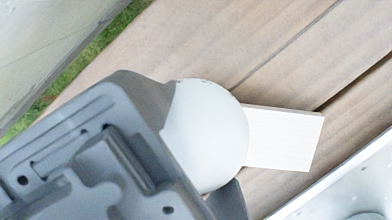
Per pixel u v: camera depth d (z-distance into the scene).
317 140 0.280
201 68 0.288
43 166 0.107
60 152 0.105
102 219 0.091
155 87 0.133
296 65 0.274
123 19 1.040
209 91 0.175
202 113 0.163
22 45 0.485
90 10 0.671
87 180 0.091
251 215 0.329
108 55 0.296
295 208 0.294
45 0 0.400
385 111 0.274
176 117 0.164
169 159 0.102
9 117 1.034
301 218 0.319
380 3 0.245
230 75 0.286
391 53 0.264
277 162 0.288
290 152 0.285
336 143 0.291
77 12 0.594
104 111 0.099
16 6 0.341
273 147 0.283
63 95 0.316
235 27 0.271
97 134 0.099
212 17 0.271
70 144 0.103
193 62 0.287
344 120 0.282
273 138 0.281
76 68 1.118
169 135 0.162
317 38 0.263
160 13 0.277
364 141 0.286
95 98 0.098
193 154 0.158
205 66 0.286
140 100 0.107
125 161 0.095
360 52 0.261
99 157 0.091
